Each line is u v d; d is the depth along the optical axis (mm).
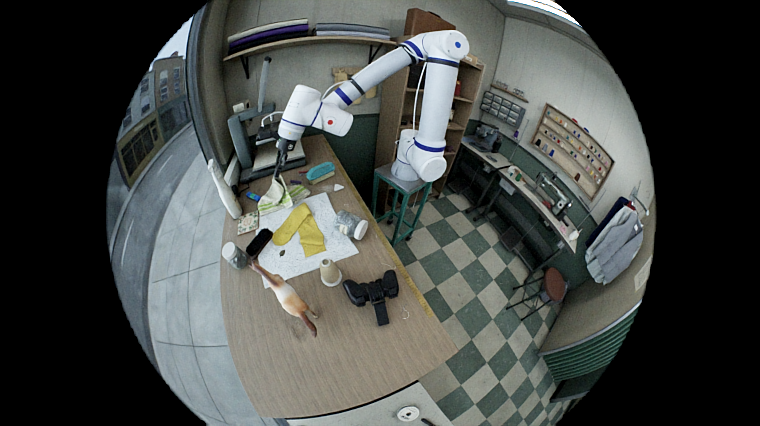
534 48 644
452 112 1419
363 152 1543
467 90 1219
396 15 648
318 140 1114
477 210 2136
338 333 386
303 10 415
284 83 794
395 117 1131
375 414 281
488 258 1628
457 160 2169
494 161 1547
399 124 1136
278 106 892
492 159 1596
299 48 649
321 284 478
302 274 490
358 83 567
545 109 978
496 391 641
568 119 794
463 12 636
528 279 1382
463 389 733
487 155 1616
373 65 533
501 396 581
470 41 942
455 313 1226
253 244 492
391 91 1052
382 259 562
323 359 327
